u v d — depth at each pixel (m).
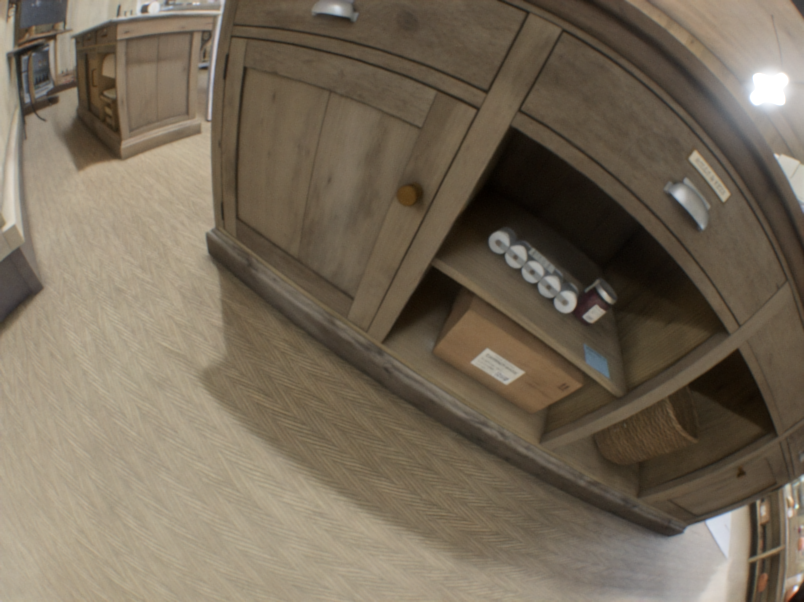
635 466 0.683
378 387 0.767
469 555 0.518
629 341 0.551
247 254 0.761
